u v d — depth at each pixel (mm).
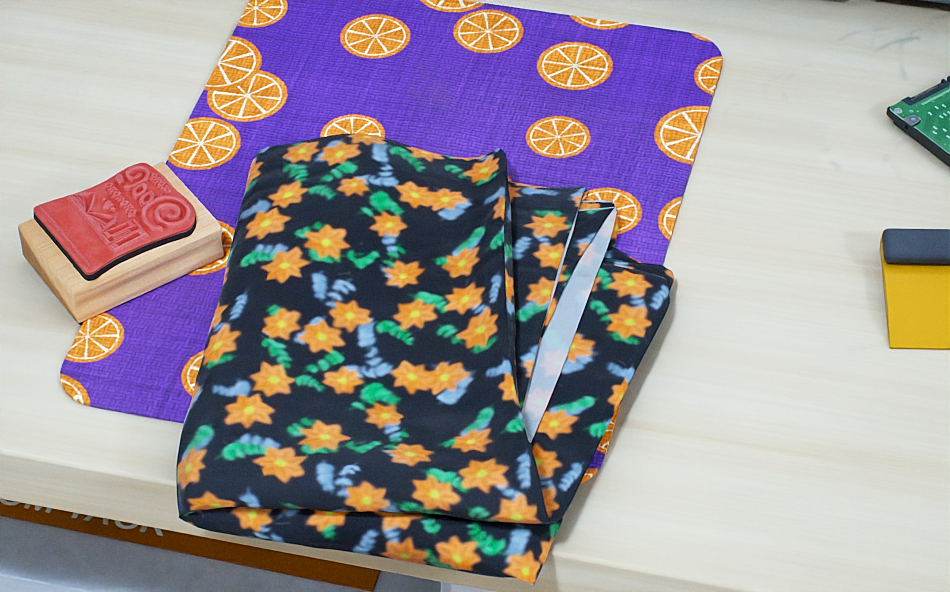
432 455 999
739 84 1198
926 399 1053
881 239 1113
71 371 1072
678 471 1028
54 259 1092
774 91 1194
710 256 1116
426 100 1192
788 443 1038
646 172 1153
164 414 1053
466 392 1032
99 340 1084
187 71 1213
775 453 1034
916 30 1224
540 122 1179
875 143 1167
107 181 1120
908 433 1040
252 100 1194
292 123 1182
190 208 1105
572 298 1080
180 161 1165
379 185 1118
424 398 1032
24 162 1169
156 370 1071
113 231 1096
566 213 1119
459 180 1135
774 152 1164
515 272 1087
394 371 1044
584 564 999
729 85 1198
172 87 1205
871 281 1103
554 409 1036
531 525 997
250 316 1062
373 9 1241
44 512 1211
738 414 1050
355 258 1088
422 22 1233
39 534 1203
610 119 1179
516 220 1114
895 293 1089
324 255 1086
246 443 1011
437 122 1180
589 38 1222
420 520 995
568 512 1014
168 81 1208
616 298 1082
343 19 1236
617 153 1163
